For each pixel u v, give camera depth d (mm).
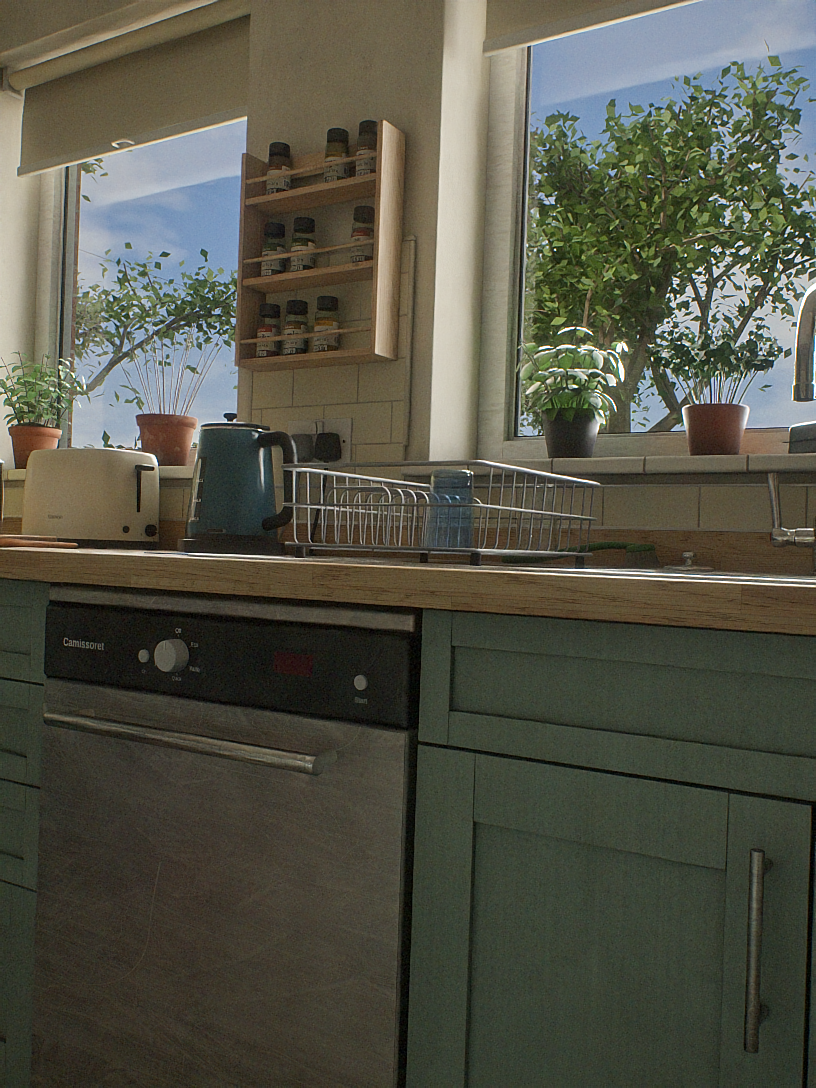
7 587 1453
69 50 2399
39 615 1414
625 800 955
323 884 1127
